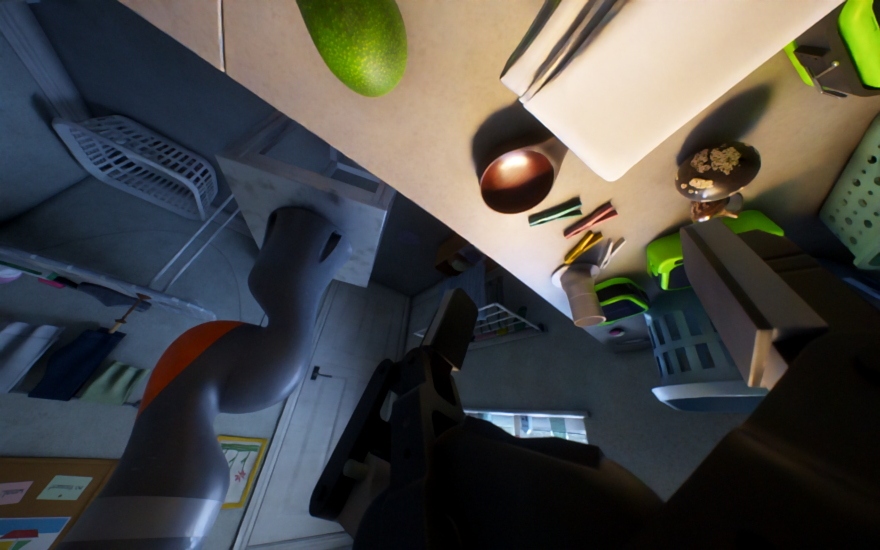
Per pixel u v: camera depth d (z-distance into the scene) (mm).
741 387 278
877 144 164
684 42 103
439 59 177
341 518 62
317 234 503
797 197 232
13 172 859
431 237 1634
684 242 54
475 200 302
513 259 402
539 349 1082
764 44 97
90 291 820
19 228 928
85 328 961
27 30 709
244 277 1514
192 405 283
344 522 61
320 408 1514
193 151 1169
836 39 113
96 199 1141
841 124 171
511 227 337
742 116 179
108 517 189
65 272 762
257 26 166
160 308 1052
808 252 298
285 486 1220
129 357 1023
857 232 203
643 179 243
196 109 975
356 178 1260
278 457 1256
